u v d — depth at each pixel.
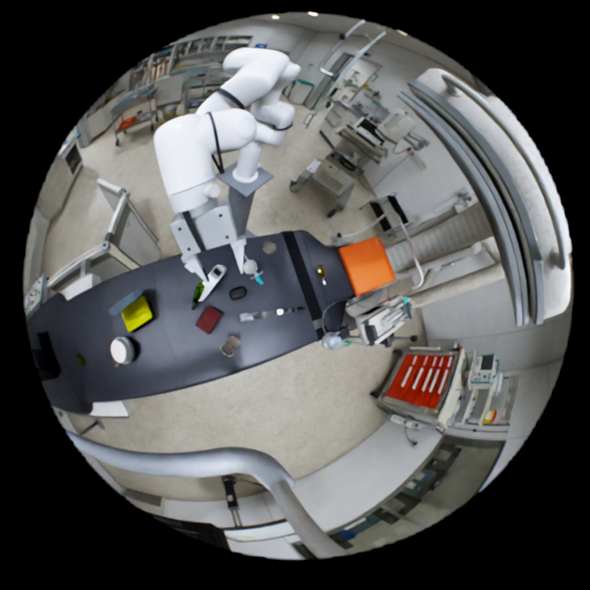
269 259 0.640
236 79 0.119
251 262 0.583
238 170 0.640
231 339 0.522
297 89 2.232
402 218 1.964
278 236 0.677
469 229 0.607
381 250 0.756
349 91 3.124
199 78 0.742
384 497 0.478
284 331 0.603
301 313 0.643
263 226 1.630
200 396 1.080
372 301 1.813
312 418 1.386
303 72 2.071
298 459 1.198
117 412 0.272
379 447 1.241
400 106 1.230
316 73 1.851
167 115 1.138
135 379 0.346
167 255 1.216
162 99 1.039
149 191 1.193
